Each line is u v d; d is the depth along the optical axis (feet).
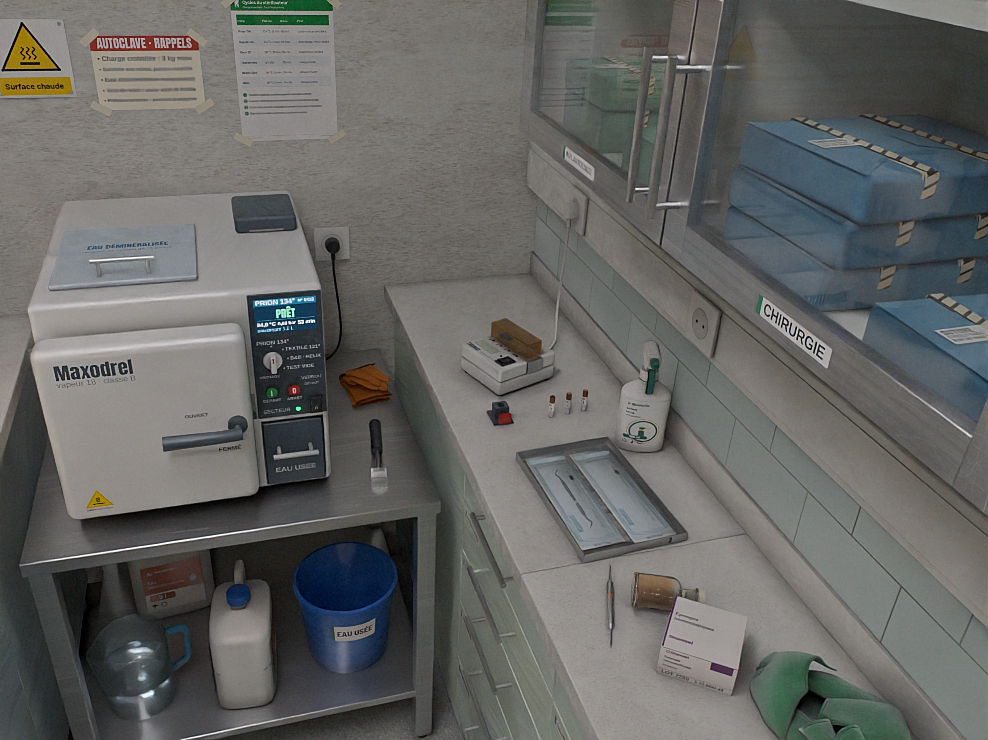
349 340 7.442
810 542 4.210
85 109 5.993
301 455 5.501
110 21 5.780
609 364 6.192
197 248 5.482
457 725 7.060
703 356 4.985
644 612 4.172
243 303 5.028
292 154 6.545
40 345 4.671
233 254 5.426
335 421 6.531
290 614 7.308
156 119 6.154
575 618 4.118
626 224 5.453
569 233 6.705
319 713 6.505
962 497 3.128
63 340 4.724
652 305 5.234
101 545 5.258
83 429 4.872
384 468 5.911
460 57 6.555
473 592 5.742
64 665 5.559
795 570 4.312
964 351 2.197
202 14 5.917
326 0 6.091
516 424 5.530
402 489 5.860
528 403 5.754
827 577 4.113
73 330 4.819
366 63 6.380
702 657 3.733
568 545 4.561
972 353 2.189
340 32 6.225
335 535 8.186
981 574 3.063
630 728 3.602
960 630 3.362
